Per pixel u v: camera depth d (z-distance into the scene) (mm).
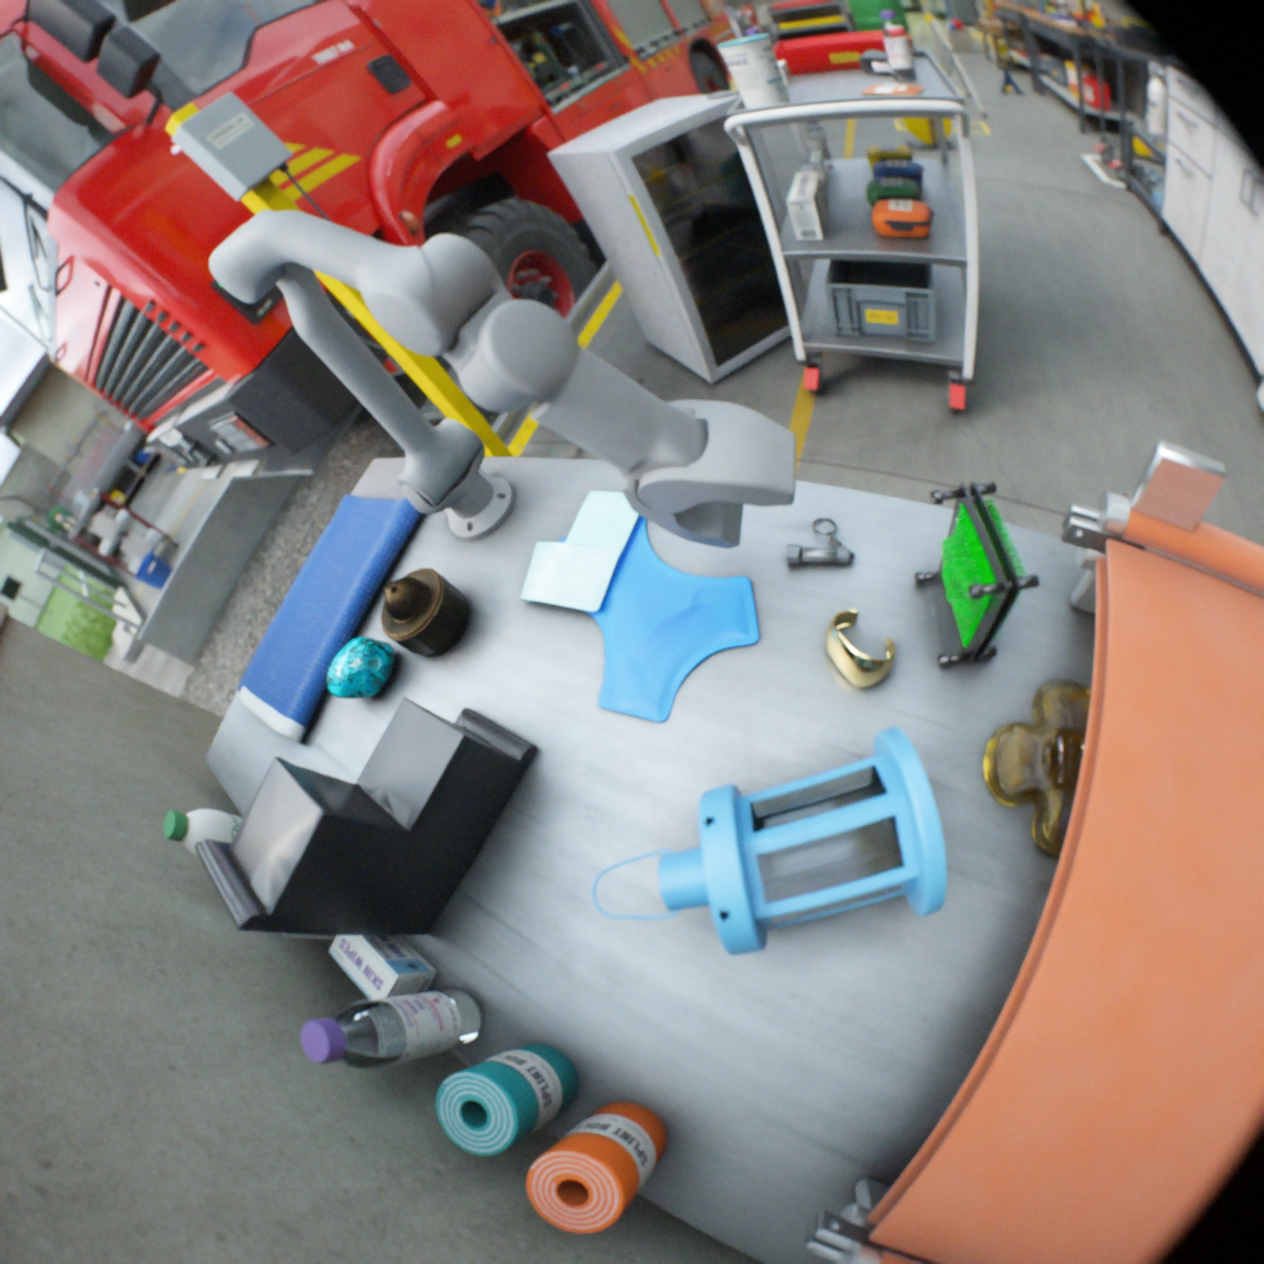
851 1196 187
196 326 1292
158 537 4011
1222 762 100
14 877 316
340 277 301
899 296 858
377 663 654
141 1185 145
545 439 1853
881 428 1129
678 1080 311
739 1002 320
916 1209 112
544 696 543
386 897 423
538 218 2062
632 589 530
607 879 425
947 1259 78
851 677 366
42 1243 69
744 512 501
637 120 964
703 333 1357
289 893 341
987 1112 123
